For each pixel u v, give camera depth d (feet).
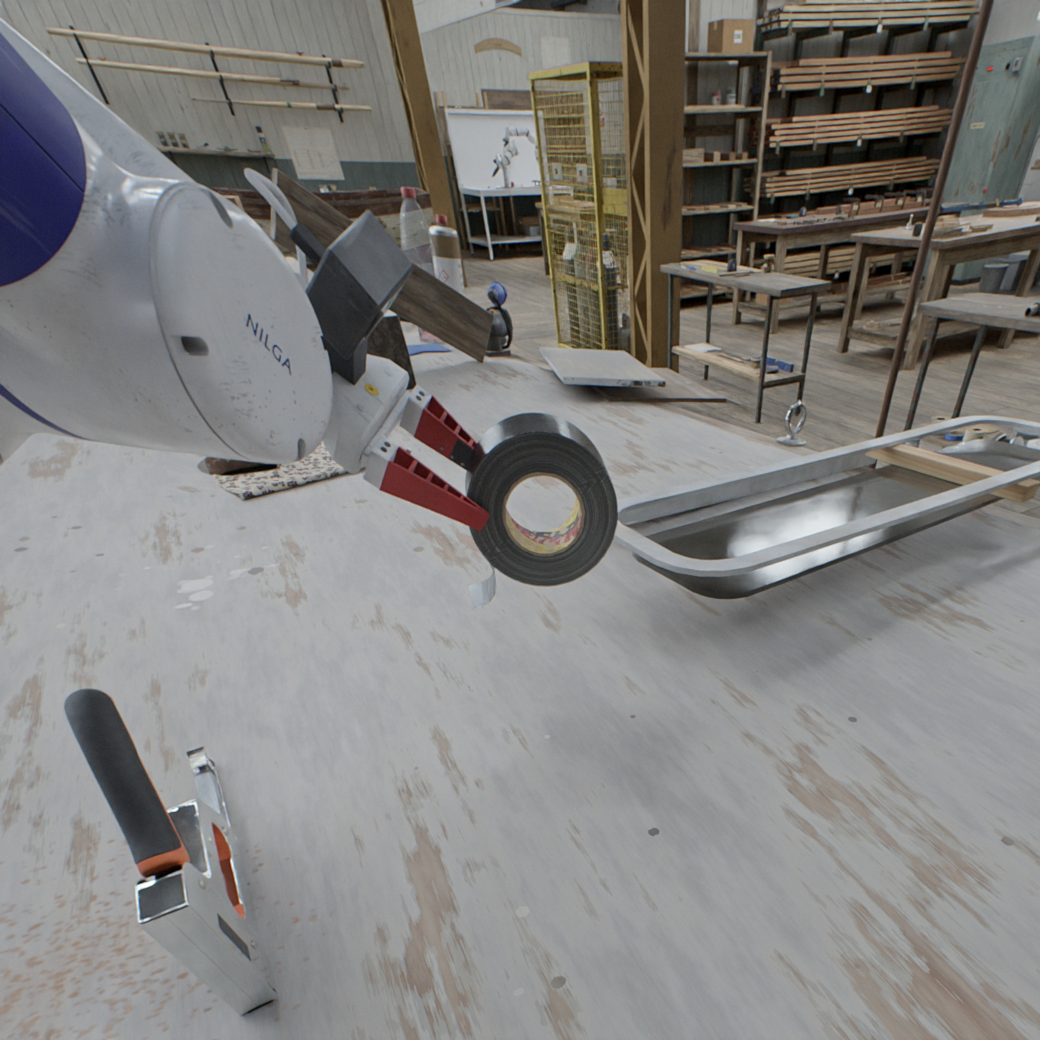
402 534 3.007
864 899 1.486
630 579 2.640
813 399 17.327
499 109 40.952
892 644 2.254
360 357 1.449
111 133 1.228
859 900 1.485
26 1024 1.313
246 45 26.958
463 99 40.048
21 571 2.742
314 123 28.734
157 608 2.528
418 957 1.400
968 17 26.396
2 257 0.844
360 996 1.337
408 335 6.479
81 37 25.140
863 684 2.087
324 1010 1.316
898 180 28.542
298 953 1.413
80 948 1.433
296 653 2.287
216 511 3.222
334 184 29.936
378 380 1.519
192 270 0.911
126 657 2.279
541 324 25.637
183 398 0.970
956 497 2.495
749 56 23.676
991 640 2.260
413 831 1.665
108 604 2.550
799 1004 1.306
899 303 26.692
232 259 0.962
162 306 0.898
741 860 1.576
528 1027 1.282
